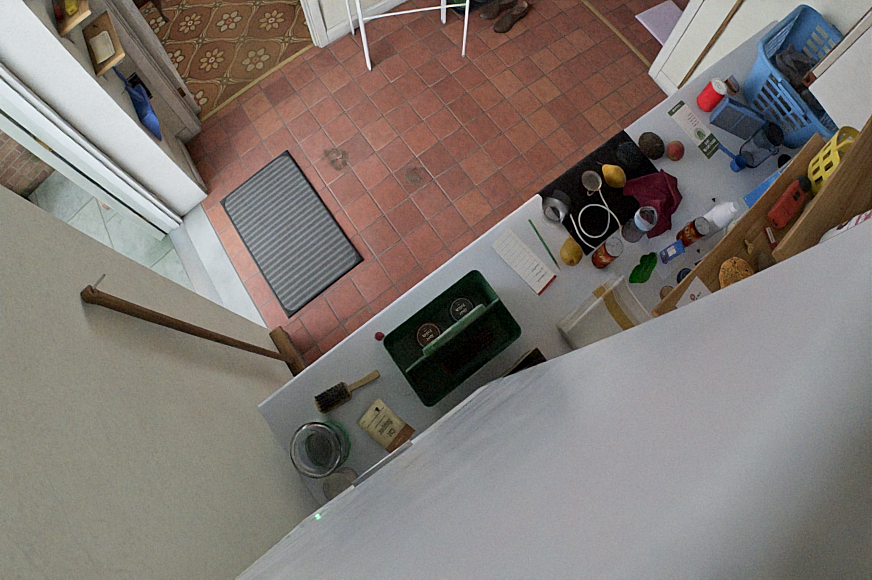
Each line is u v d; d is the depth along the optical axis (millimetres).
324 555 204
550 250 1267
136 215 1963
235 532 675
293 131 2378
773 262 726
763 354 62
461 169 2315
